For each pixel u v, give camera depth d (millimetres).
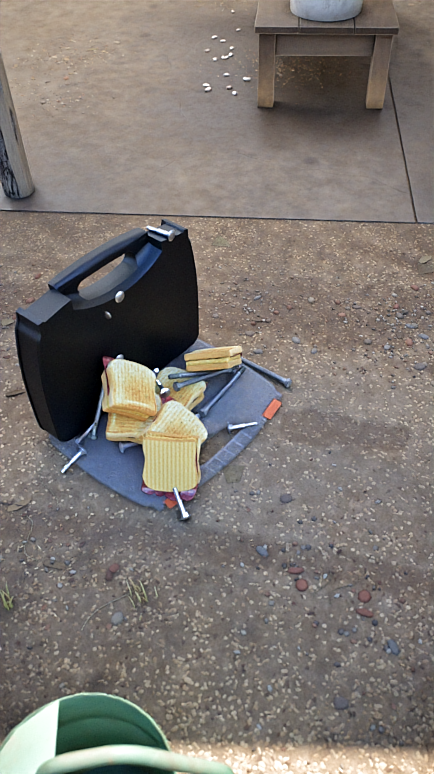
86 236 2104
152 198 2242
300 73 2913
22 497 1438
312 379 1661
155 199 2237
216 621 1242
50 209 2207
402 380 1653
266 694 1152
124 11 3489
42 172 2373
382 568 1309
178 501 1384
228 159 2412
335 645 1207
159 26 3332
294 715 1128
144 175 2346
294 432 1546
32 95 2810
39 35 3277
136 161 2414
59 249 2059
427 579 1291
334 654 1196
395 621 1235
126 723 945
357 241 2058
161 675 1177
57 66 3014
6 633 1234
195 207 2199
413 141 2476
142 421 1486
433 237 2065
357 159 2394
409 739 1100
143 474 1395
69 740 974
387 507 1403
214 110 2683
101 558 1335
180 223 2144
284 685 1161
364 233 2087
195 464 1396
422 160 2380
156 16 3429
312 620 1240
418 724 1115
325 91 2784
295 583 1290
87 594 1283
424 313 1823
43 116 2675
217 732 1112
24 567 1324
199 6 3515
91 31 3302
